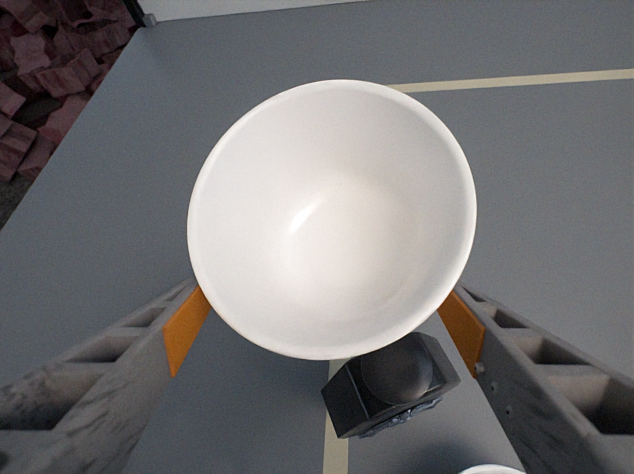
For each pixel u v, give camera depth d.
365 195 0.150
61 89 1.572
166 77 0.600
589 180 0.374
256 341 0.092
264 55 0.594
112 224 0.436
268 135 0.121
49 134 1.670
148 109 0.557
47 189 0.488
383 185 0.144
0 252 0.437
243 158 0.120
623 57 0.468
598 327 0.296
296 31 0.621
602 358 0.283
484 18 0.562
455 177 0.095
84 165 0.505
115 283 0.388
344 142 0.131
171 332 0.084
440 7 0.598
